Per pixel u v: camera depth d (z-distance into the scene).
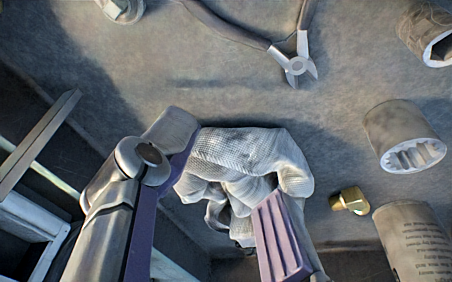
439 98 0.203
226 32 0.174
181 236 0.415
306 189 0.240
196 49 0.193
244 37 0.175
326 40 0.179
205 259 0.475
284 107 0.224
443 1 0.155
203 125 0.250
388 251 0.296
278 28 0.176
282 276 0.067
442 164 0.257
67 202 2.137
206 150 0.222
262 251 0.080
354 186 0.296
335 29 0.173
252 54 0.192
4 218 1.338
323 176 0.289
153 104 0.236
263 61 0.195
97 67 0.213
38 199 1.511
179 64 0.204
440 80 0.192
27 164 0.175
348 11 0.164
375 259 0.395
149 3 0.172
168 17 0.178
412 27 0.151
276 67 0.197
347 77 0.198
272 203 0.092
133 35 0.190
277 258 0.073
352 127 0.233
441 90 0.198
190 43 0.190
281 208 0.087
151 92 0.227
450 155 0.247
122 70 0.213
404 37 0.158
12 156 0.179
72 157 0.257
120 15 0.165
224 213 0.339
